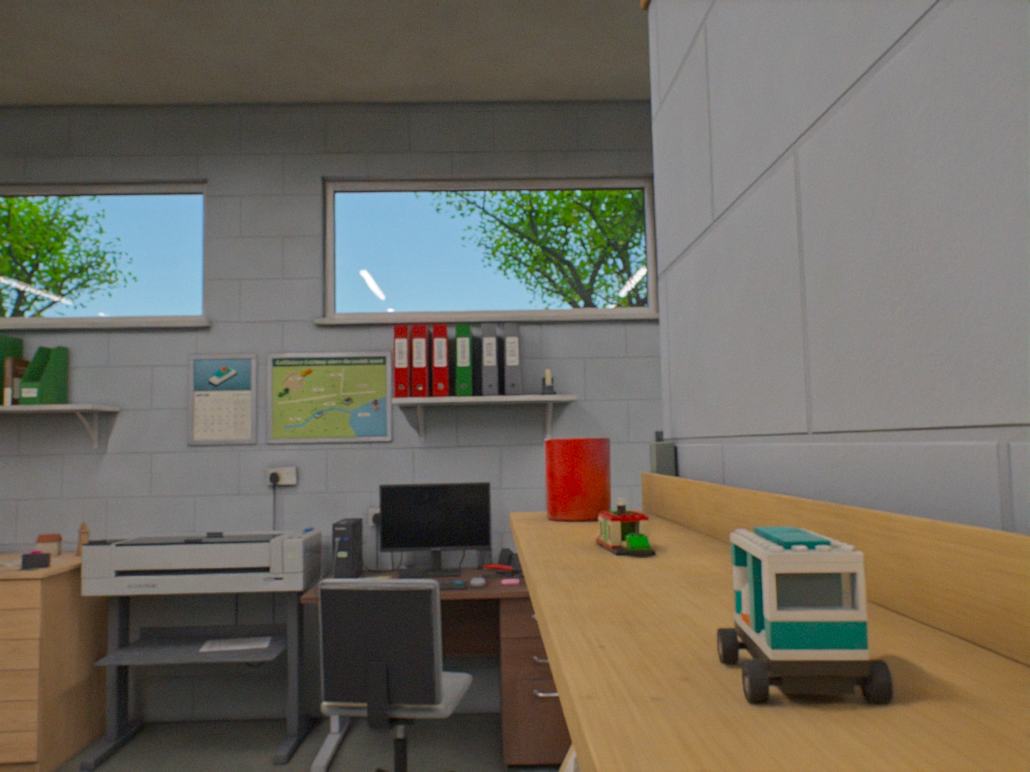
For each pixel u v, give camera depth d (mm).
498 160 4304
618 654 341
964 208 404
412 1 3338
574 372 4226
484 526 3884
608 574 550
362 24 3511
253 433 4145
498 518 4156
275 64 3858
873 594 434
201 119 4278
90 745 3733
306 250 4238
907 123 457
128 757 3575
